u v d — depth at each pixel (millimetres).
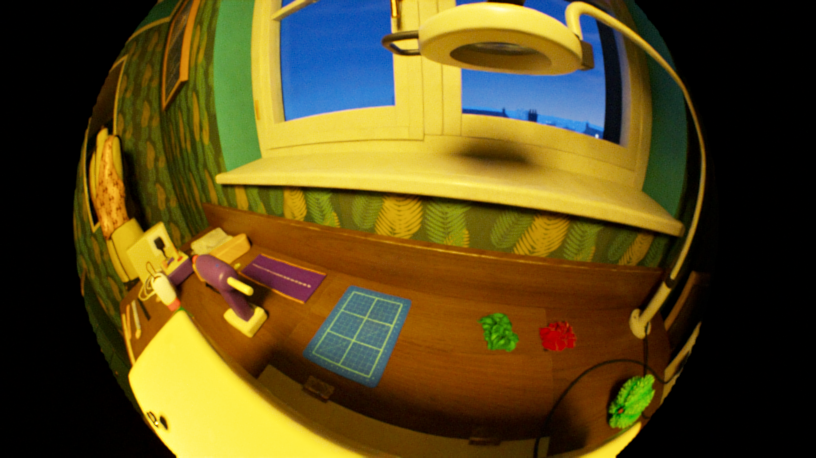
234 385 67
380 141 481
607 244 250
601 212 210
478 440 141
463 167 342
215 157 505
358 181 329
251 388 72
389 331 315
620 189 266
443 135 430
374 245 374
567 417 123
